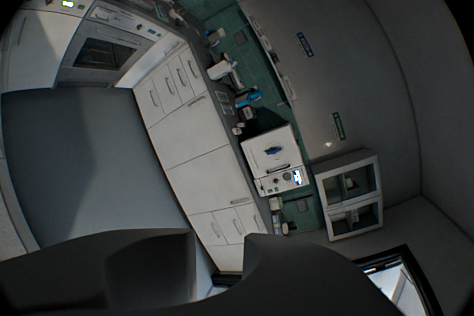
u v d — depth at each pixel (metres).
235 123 1.384
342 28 1.134
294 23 1.278
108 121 1.201
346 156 1.446
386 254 0.984
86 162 0.951
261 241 0.055
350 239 1.412
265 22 1.361
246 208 1.381
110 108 1.238
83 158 0.934
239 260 1.609
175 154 1.457
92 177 0.972
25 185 0.495
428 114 0.887
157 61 1.203
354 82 1.283
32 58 0.352
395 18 0.705
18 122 0.472
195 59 1.120
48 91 0.686
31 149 0.564
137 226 1.203
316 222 1.829
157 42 0.960
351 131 1.437
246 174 1.268
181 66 1.192
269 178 1.255
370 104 1.287
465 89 0.363
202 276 1.623
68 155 0.824
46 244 0.523
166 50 1.111
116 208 1.087
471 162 0.455
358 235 1.397
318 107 1.485
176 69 1.174
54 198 0.668
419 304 0.963
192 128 1.324
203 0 1.179
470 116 0.390
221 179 1.375
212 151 1.326
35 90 0.580
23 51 0.265
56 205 0.669
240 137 1.385
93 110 1.071
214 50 1.555
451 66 0.412
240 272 1.666
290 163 1.165
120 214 1.101
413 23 0.549
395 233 1.114
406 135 1.212
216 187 1.415
